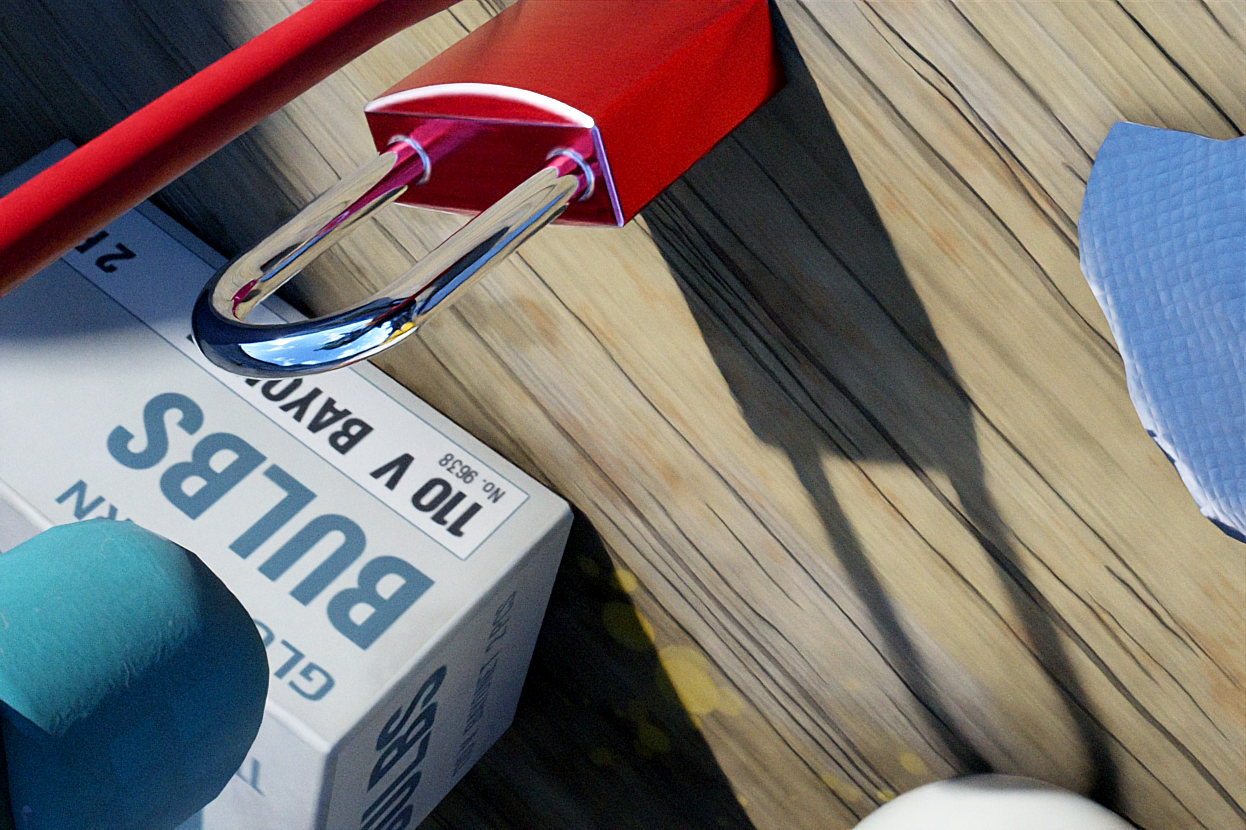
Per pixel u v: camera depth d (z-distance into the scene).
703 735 0.350
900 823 0.294
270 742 0.290
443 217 0.317
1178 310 0.245
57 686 0.114
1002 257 0.270
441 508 0.323
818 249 0.284
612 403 0.319
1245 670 0.284
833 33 0.265
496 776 0.390
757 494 0.314
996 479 0.289
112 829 0.116
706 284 0.297
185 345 0.330
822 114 0.272
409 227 0.322
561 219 0.246
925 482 0.295
